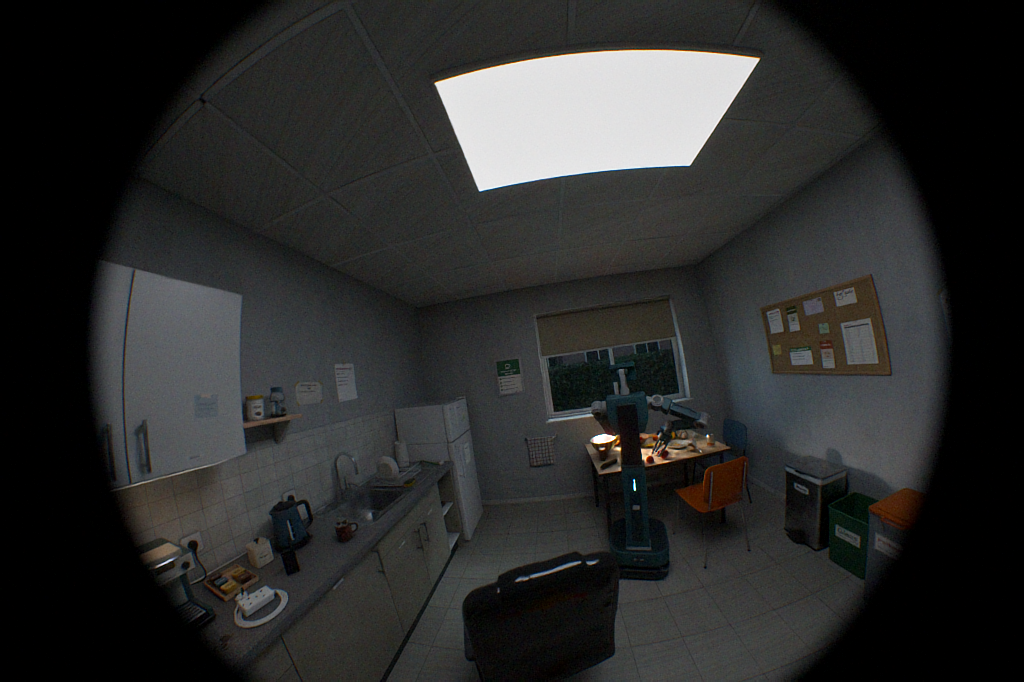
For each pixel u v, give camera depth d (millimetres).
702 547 1523
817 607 733
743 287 2087
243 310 1027
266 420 951
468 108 735
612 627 650
